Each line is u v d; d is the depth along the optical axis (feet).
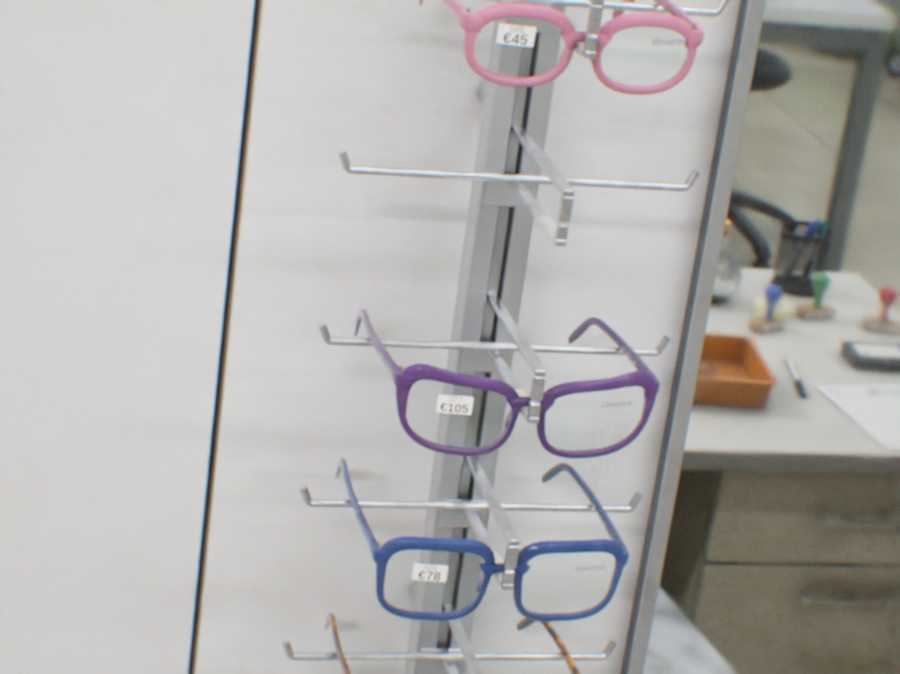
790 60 4.042
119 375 4.053
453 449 3.686
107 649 4.261
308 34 3.885
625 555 3.842
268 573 4.270
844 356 4.299
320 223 4.022
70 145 3.872
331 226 4.029
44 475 4.097
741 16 4.012
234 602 4.279
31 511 4.119
